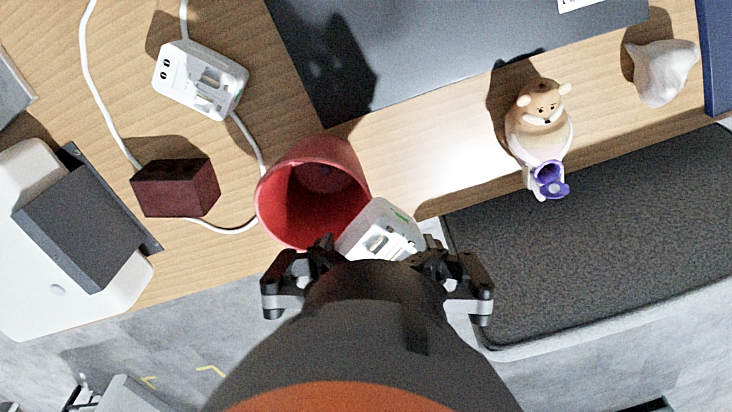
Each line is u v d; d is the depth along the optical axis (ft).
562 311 1.045
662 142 1.347
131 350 6.282
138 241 1.420
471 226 1.475
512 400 0.262
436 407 0.196
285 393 0.207
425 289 0.502
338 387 0.207
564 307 1.050
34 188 1.074
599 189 1.337
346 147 1.116
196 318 5.597
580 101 1.105
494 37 0.944
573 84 1.076
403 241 0.864
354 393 0.200
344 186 1.290
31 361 6.970
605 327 0.977
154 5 0.981
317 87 1.042
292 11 0.926
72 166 1.292
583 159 1.222
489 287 0.612
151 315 5.622
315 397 0.198
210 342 5.960
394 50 0.976
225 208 1.394
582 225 1.245
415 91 1.040
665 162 1.265
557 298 1.078
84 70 1.074
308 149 0.981
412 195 1.333
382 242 0.887
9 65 1.044
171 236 1.487
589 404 7.019
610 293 1.008
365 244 0.881
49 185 1.132
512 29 0.929
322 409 0.185
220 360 6.271
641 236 1.093
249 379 0.246
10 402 8.717
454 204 1.349
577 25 0.910
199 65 0.949
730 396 7.331
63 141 1.242
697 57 0.856
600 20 0.897
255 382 0.236
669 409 6.601
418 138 1.204
